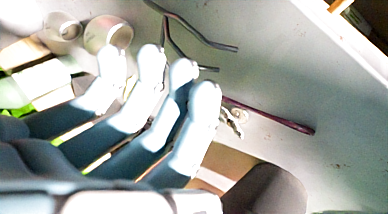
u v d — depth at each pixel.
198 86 0.088
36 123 0.091
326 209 0.245
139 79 0.107
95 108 0.109
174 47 0.221
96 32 0.284
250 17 0.183
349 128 0.178
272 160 0.260
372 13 0.571
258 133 0.251
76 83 0.467
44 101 0.565
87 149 0.096
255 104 0.231
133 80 0.384
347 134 0.182
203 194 0.085
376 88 0.151
